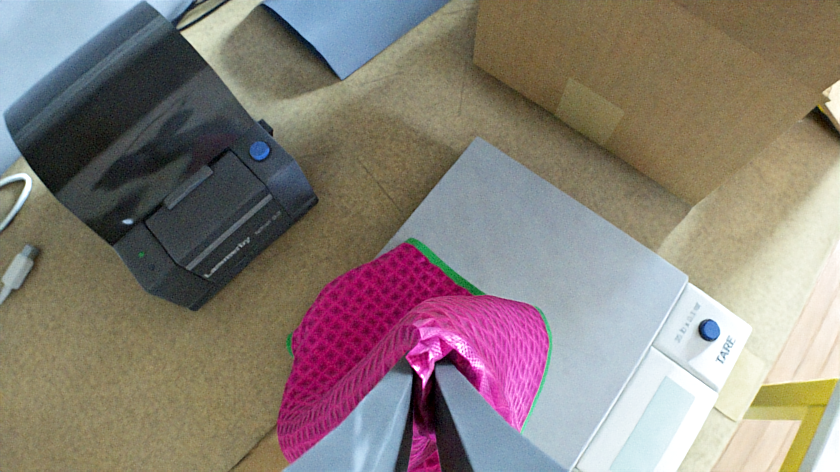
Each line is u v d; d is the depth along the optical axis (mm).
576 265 304
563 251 307
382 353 145
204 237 283
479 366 114
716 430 306
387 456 82
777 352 322
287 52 412
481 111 389
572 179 368
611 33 284
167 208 289
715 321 299
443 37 414
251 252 337
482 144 334
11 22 313
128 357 328
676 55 264
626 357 285
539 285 300
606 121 350
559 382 281
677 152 325
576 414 275
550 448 269
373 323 286
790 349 1093
